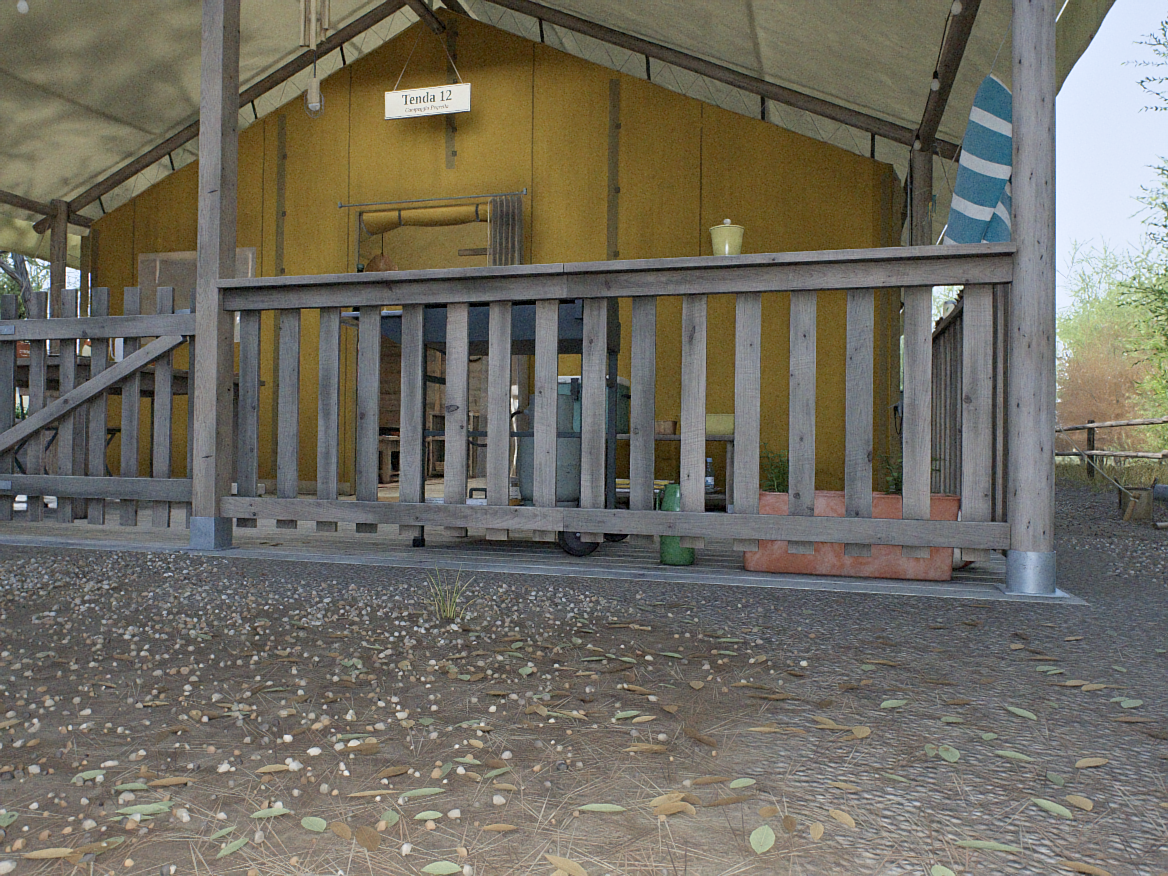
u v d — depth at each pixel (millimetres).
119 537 3240
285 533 3467
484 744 1039
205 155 2926
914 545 2314
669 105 5533
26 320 3162
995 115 2859
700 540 2512
